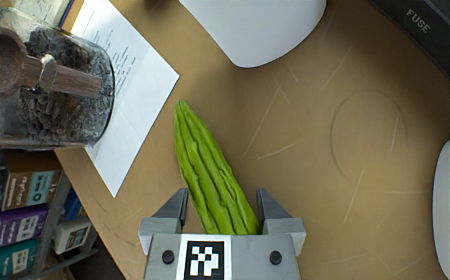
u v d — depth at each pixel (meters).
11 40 0.117
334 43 0.161
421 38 0.126
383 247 0.146
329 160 0.162
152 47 0.218
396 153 0.145
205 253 0.111
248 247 0.113
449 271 0.113
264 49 0.153
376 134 0.150
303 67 0.170
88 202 0.249
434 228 0.129
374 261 0.148
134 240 0.224
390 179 0.146
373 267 0.148
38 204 0.952
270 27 0.128
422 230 0.135
